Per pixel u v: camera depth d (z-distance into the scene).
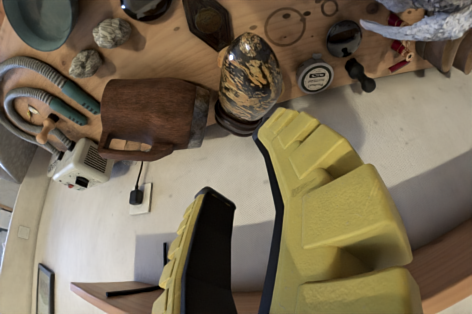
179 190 0.395
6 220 0.693
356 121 0.313
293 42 0.252
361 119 0.310
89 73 0.208
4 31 0.093
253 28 0.229
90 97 0.277
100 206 0.490
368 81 0.241
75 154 0.336
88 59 0.192
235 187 0.348
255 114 0.255
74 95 0.246
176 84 0.242
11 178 0.568
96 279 0.356
